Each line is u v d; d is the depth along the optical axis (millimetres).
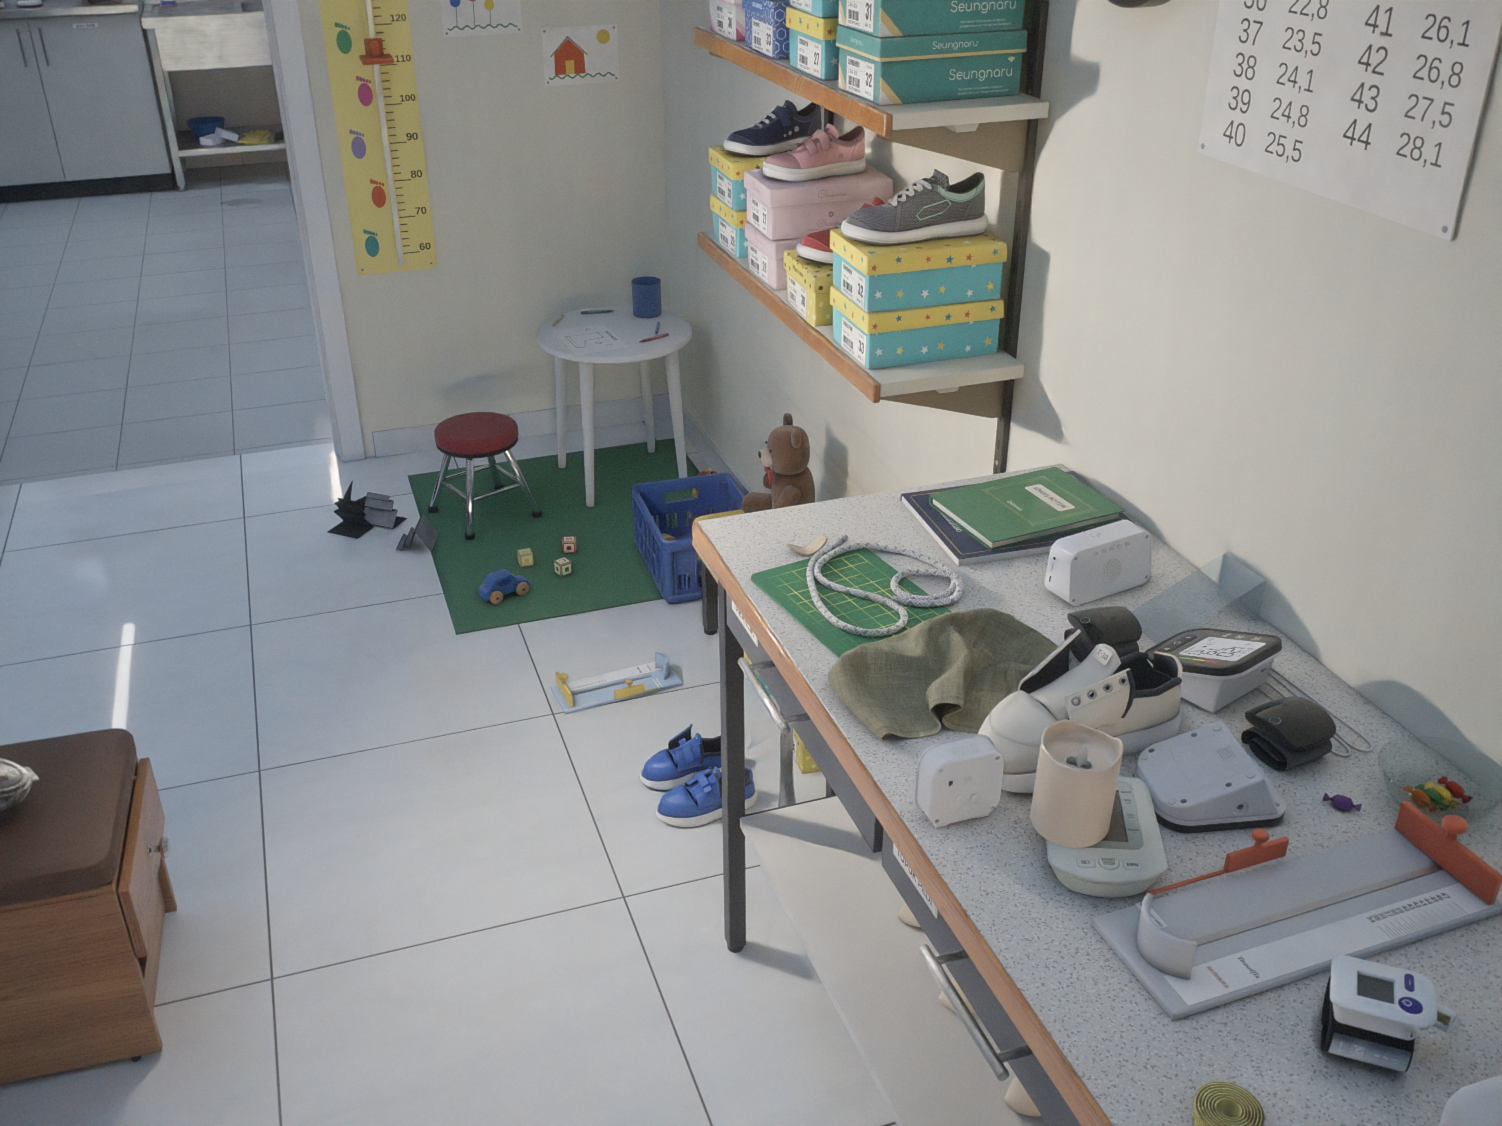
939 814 1393
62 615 3358
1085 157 1974
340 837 2632
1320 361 1588
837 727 1557
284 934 2408
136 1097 2107
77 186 6901
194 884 2520
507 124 3846
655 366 4319
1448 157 1363
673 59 3794
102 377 4747
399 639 3251
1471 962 1238
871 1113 2072
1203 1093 1099
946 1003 1861
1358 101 1462
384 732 2927
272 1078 2136
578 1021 2232
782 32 2336
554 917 2439
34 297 5521
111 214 6626
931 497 2010
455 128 3807
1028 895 1317
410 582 3488
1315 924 1267
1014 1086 1733
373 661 3169
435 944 2384
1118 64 1863
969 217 2173
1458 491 1426
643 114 3954
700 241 2890
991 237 2185
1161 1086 1122
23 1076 2118
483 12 3690
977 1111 1723
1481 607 1422
